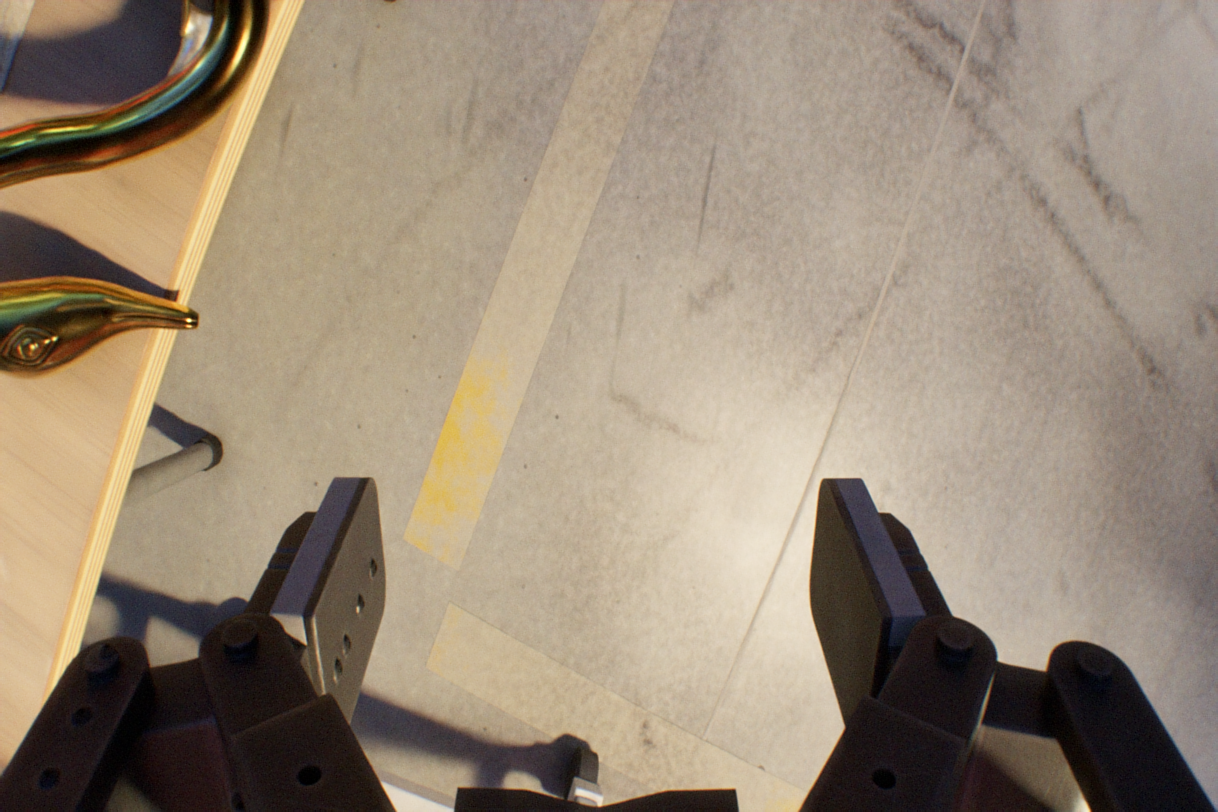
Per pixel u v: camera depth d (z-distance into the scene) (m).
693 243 1.000
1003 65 1.004
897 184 1.010
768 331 1.018
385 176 0.966
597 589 1.036
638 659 1.049
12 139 0.216
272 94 0.946
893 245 1.018
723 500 1.036
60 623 0.267
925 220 1.018
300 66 0.945
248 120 0.266
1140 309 1.054
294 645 0.115
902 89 0.998
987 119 1.010
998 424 1.054
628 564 1.035
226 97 0.236
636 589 1.040
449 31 0.954
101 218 0.254
